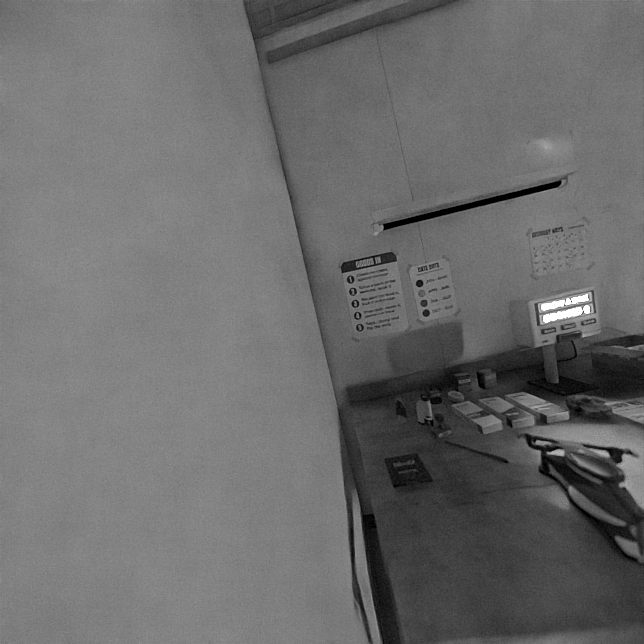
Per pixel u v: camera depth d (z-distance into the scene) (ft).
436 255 2.509
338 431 2.098
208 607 0.186
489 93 2.286
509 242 2.418
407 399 2.432
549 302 1.751
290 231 1.797
